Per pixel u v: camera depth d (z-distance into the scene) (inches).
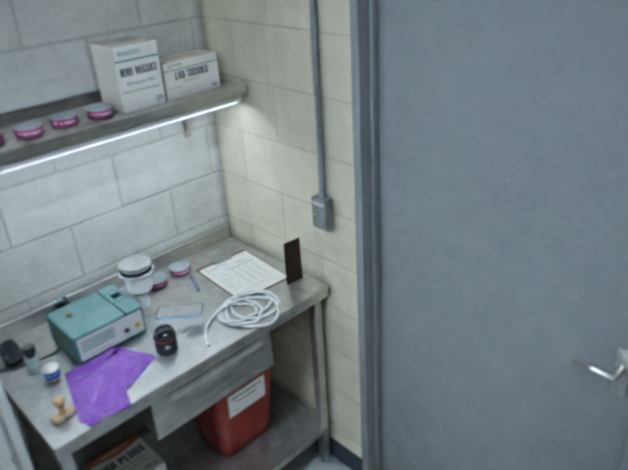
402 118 73.05
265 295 87.83
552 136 60.44
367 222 80.88
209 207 99.87
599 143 57.38
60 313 78.58
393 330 88.18
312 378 102.65
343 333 91.80
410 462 96.75
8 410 61.37
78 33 76.94
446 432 87.93
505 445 80.42
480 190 68.80
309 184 84.93
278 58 80.18
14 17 71.22
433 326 82.02
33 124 69.36
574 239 62.74
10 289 80.25
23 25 72.15
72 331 75.07
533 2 57.05
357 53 70.32
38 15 73.00
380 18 70.10
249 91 87.00
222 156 97.92
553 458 75.33
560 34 56.34
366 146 76.13
